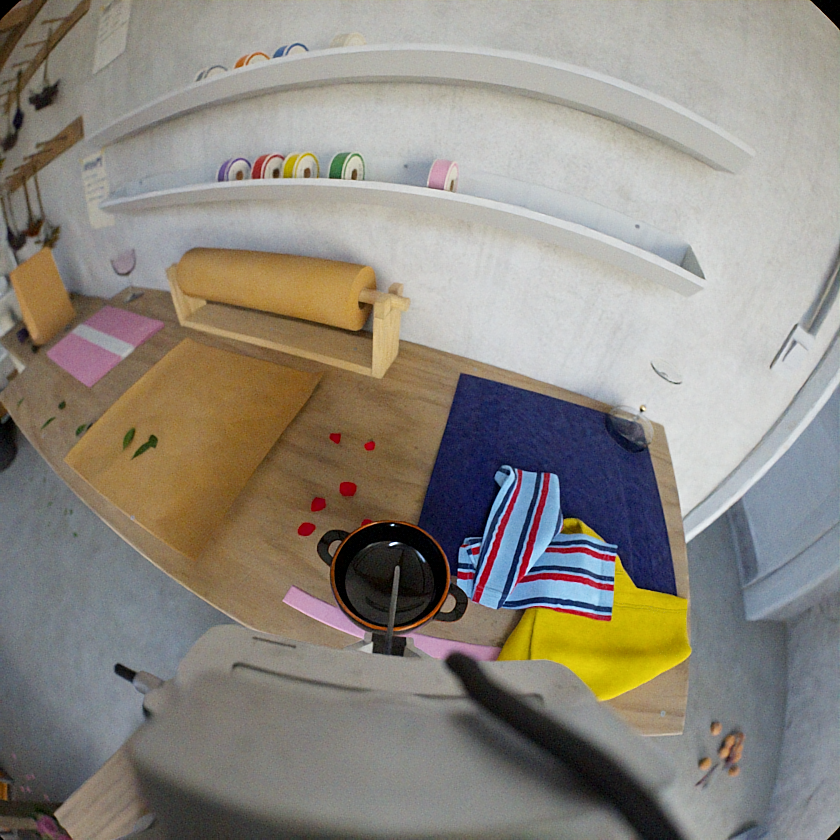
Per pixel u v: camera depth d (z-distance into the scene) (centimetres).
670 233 41.8
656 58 22.3
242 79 34.0
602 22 21.3
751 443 58.9
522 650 33.8
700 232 39.1
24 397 52.1
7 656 56.4
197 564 38.2
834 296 27.9
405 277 65.4
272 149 51.9
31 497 115.3
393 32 31.7
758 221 31.9
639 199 40.5
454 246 58.0
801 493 98.8
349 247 64.2
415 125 44.0
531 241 52.7
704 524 79.9
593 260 50.8
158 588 107.8
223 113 46.6
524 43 28.8
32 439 45.0
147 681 9.6
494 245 55.5
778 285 36.4
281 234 65.9
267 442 52.5
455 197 42.1
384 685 13.2
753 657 95.3
